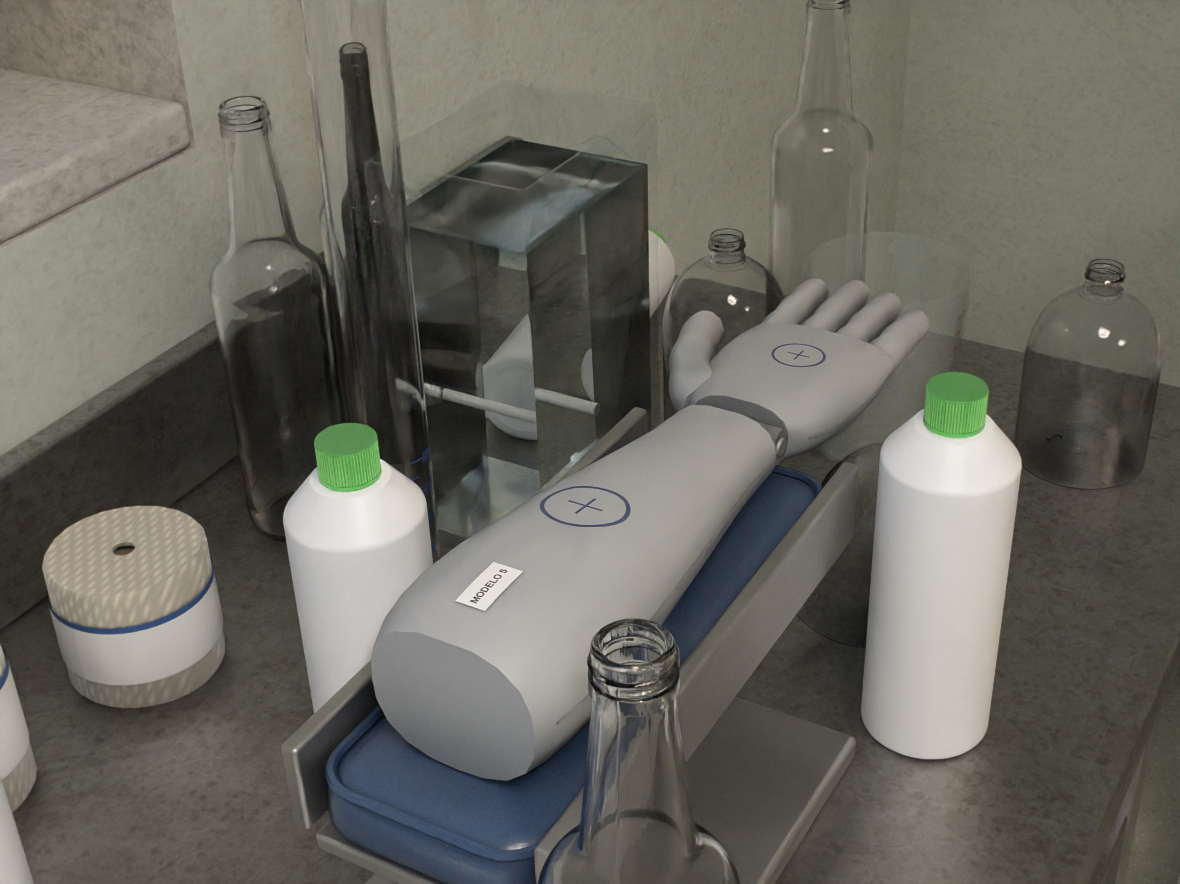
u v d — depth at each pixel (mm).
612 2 1401
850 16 1897
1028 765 807
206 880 759
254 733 844
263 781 814
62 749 838
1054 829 770
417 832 601
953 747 806
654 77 1503
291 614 928
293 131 1073
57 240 916
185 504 1026
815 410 783
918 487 730
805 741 806
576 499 664
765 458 750
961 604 757
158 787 813
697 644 681
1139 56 1958
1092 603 914
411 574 726
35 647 909
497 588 602
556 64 1345
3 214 878
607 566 625
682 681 640
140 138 953
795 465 1042
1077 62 1999
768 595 698
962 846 763
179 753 833
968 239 2189
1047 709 841
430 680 600
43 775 822
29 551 926
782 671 873
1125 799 1232
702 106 1608
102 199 939
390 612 612
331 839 632
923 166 2170
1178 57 1935
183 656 856
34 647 909
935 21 2065
